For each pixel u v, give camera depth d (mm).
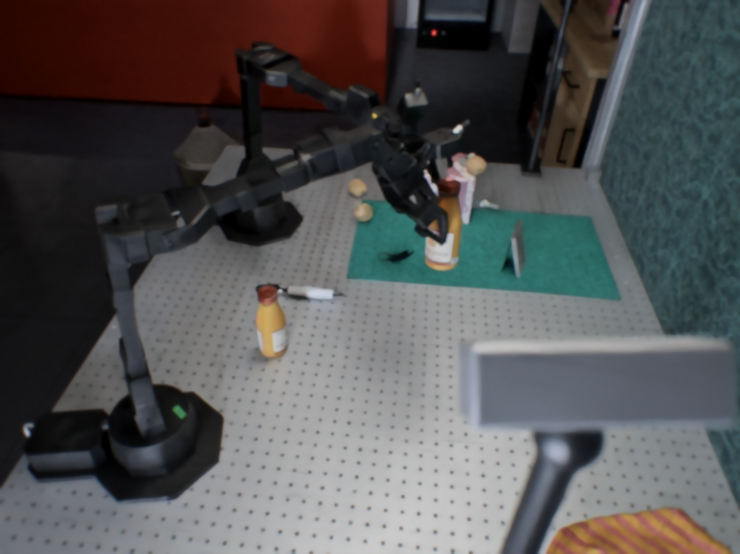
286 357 1097
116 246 672
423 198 818
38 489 874
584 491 891
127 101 3783
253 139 1287
